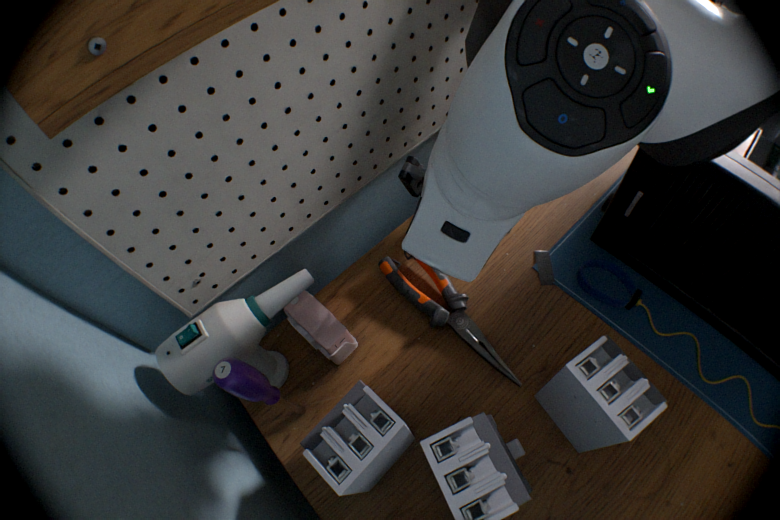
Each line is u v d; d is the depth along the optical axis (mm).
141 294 360
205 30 184
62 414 208
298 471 411
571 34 131
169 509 237
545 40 132
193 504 267
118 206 270
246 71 277
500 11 179
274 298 369
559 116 138
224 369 285
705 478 350
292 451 423
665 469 363
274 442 430
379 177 511
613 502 356
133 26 159
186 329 331
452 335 471
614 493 360
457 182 240
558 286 485
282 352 487
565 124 138
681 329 434
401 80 395
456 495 272
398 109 420
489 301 488
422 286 511
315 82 326
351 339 458
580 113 135
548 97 136
